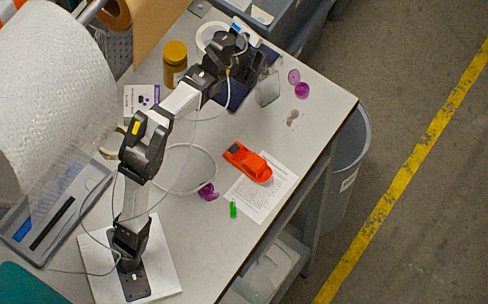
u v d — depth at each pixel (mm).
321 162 3537
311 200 3912
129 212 3062
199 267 3254
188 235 3302
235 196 3364
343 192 4164
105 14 2821
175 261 3262
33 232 3292
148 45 2913
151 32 2892
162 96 3526
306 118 3497
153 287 3208
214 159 3415
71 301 3155
